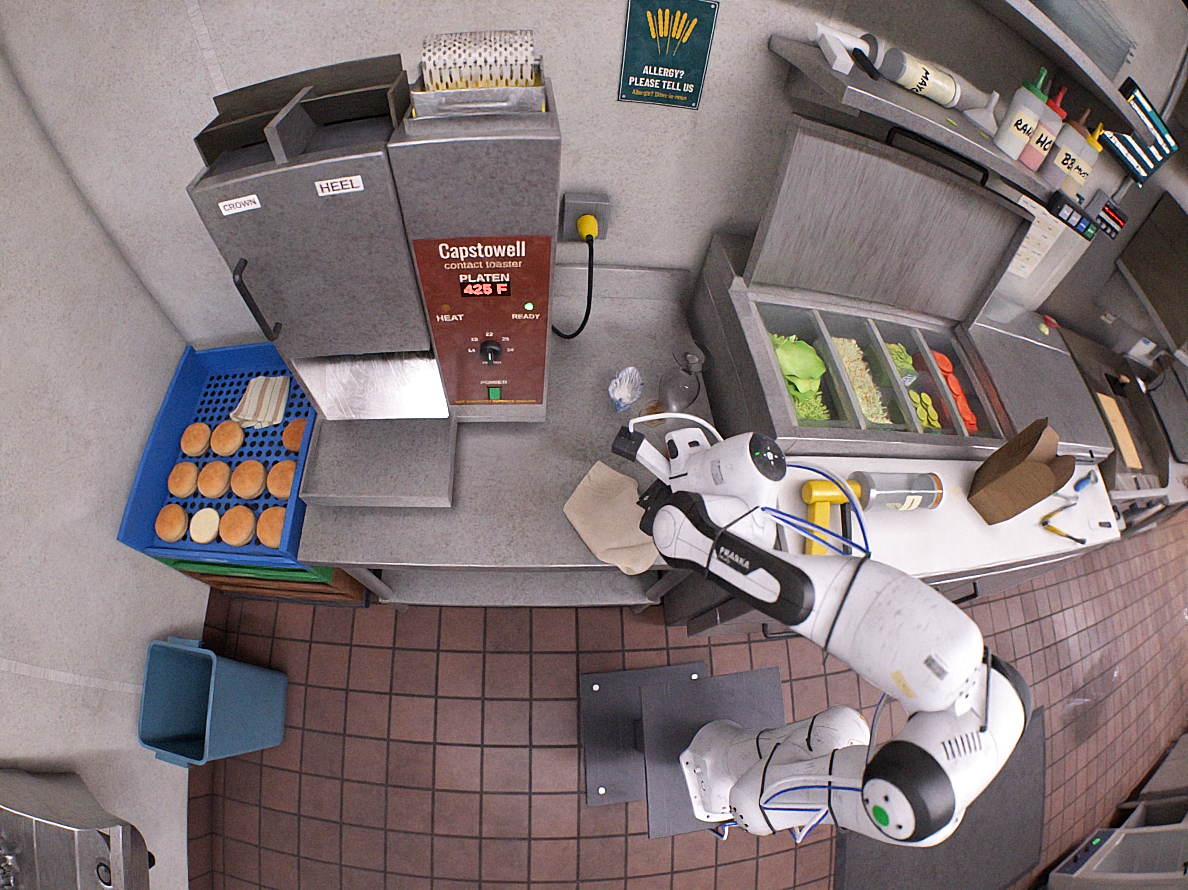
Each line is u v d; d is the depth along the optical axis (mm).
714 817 773
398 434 967
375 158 457
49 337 772
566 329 1159
